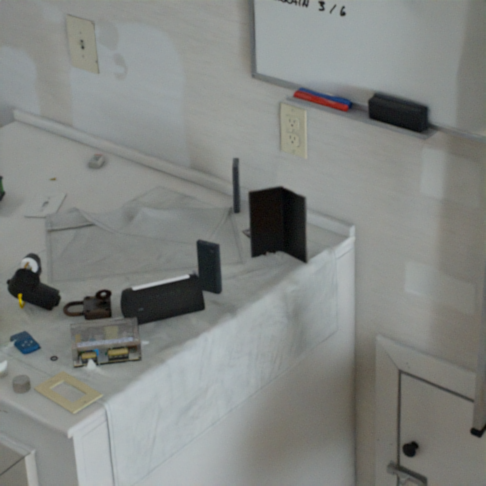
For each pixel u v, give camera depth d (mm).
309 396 3071
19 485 2620
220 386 2781
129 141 3382
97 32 3295
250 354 2830
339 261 3002
